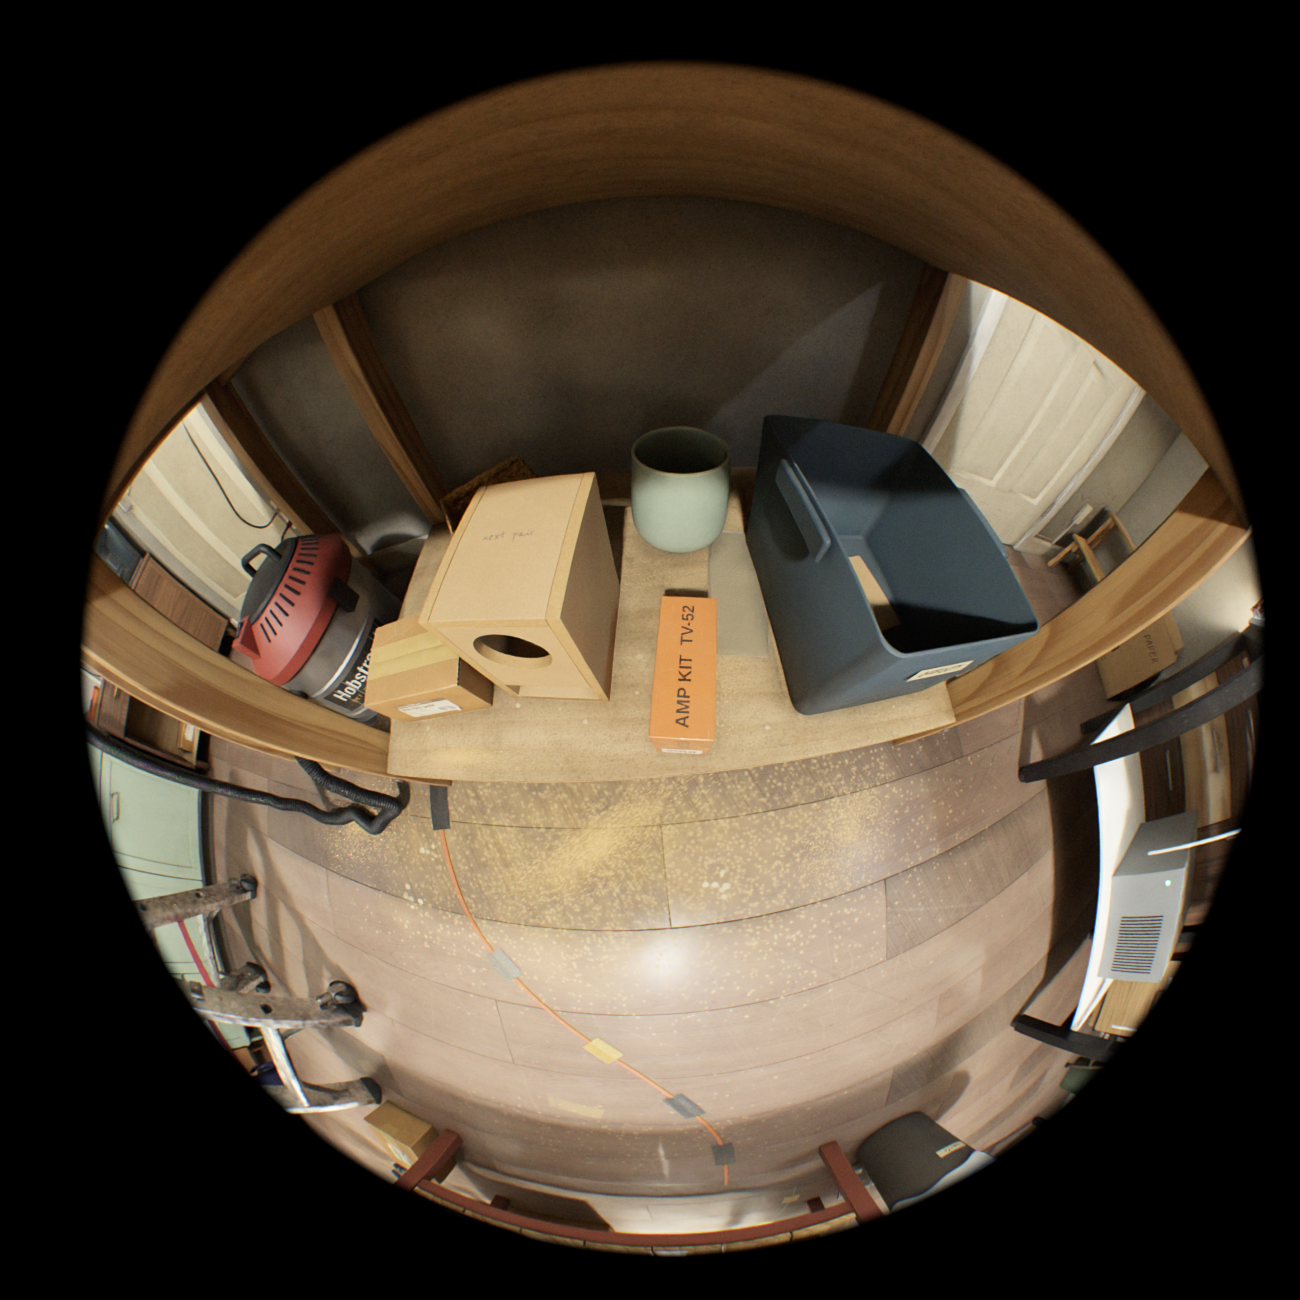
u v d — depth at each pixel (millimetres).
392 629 356
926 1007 306
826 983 380
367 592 427
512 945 412
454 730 394
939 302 193
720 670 432
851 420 519
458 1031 294
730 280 283
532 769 378
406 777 404
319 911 348
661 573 495
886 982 360
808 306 311
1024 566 812
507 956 399
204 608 428
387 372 280
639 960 416
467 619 224
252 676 152
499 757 382
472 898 443
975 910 395
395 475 498
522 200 85
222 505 263
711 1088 273
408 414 371
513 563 245
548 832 508
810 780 547
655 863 492
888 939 404
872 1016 325
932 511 357
